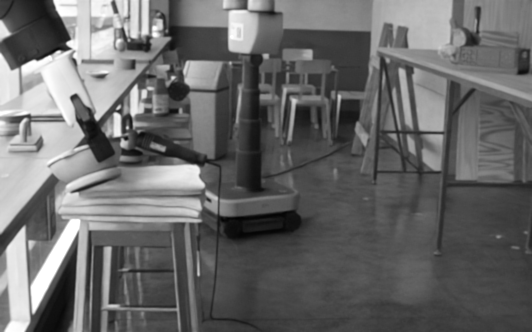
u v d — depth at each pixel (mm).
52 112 2165
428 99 6803
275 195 4638
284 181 6048
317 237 4648
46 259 3680
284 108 9292
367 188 5909
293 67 9191
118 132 6120
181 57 8533
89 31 4260
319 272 4049
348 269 4108
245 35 4431
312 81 9250
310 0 9030
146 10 8561
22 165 1486
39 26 1120
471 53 4055
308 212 5189
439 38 6480
